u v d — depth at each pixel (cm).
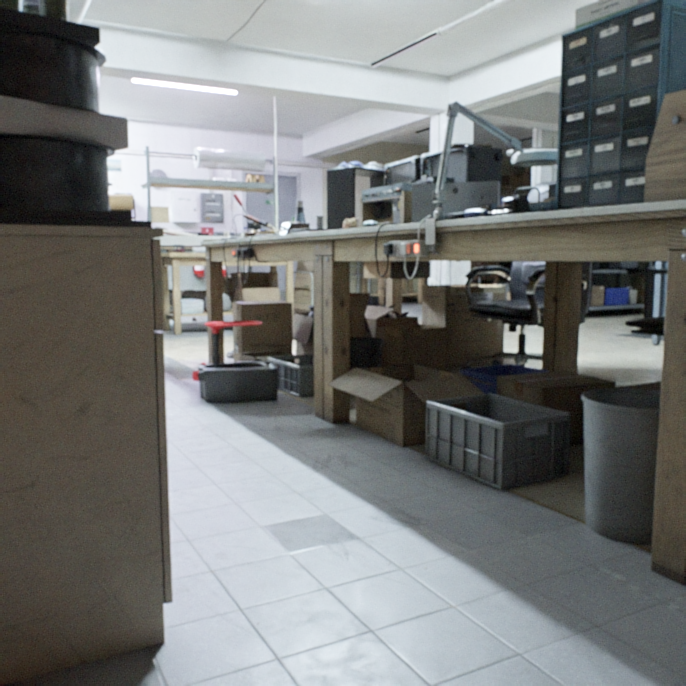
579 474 230.3
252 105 868.0
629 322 316.6
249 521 189.1
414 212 245.8
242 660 123.2
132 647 126.0
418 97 715.3
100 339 117.5
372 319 468.2
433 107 725.5
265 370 347.9
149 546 125.5
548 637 130.6
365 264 496.8
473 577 155.5
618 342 602.1
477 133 1060.2
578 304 364.6
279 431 288.8
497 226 195.0
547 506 200.1
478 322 464.3
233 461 245.7
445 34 579.5
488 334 467.9
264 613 139.7
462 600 144.9
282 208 1058.0
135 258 118.8
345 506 200.6
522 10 538.6
